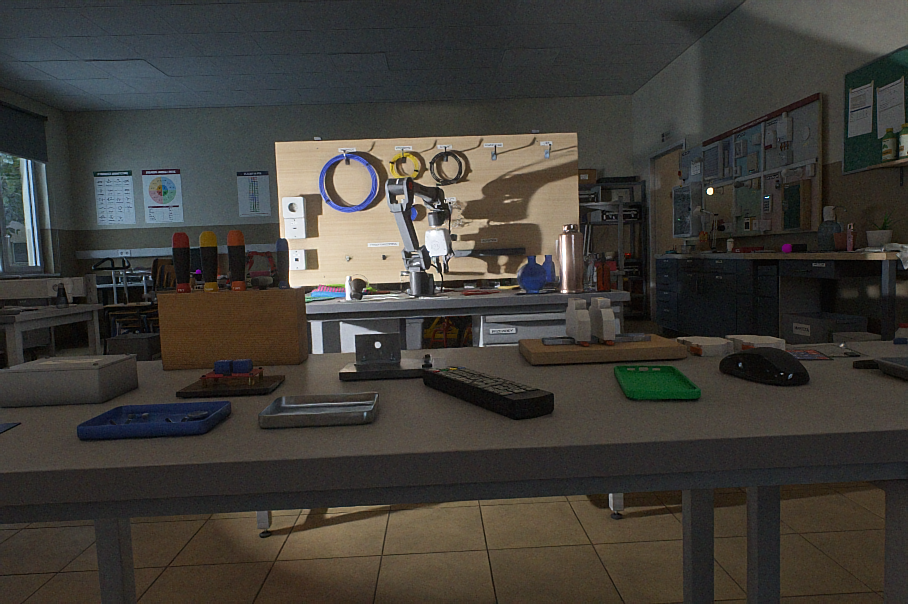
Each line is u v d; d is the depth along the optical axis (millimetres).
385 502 520
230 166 7885
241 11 4891
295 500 518
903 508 545
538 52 6144
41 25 5017
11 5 4622
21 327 2591
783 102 4581
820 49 4126
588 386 696
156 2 4666
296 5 4817
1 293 3096
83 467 478
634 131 7942
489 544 1889
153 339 4392
